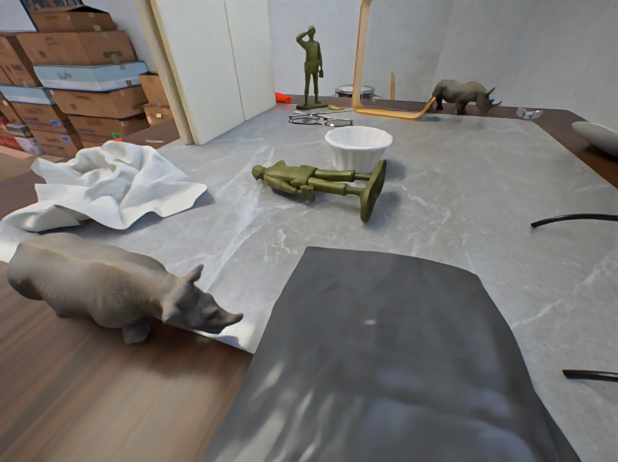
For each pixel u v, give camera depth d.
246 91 0.475
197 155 0.359
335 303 0.141
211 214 0.242
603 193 0.263
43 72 1.867
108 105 1.887
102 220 0.210
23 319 0.157
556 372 0.128
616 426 0.110
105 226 0.229
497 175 0.299
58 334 0.148
